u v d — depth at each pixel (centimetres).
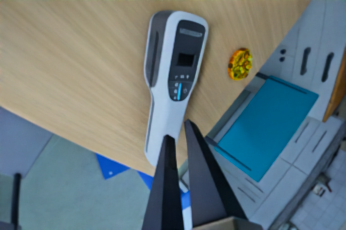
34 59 18.3
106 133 27.6
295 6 42.2
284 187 127.0
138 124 30.3
